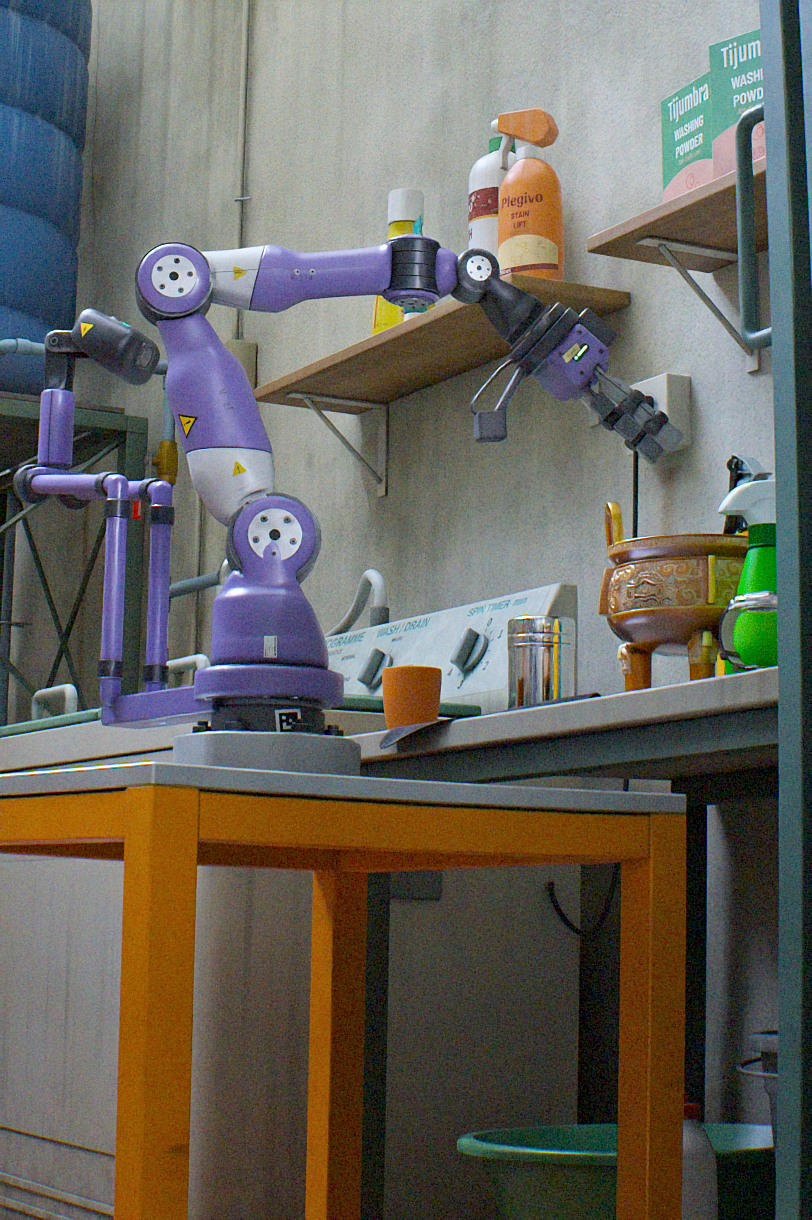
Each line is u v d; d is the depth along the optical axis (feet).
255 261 6.573
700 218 8.368
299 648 6.189
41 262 13.748
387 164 11.590
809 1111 4.570
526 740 6.850
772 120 5.294
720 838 8.327
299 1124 7.805
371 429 11.276
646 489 9.160
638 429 6.696
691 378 9.022
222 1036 7.780
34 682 14.719
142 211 14.364
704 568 6.687
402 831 5.490
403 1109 7.991
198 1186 7.609
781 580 4.976
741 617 6.463
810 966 4.668
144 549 13.485
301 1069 7.869
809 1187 4.520
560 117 10.215
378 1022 7.472
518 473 10.027
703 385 8.944
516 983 8.330
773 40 5.340
